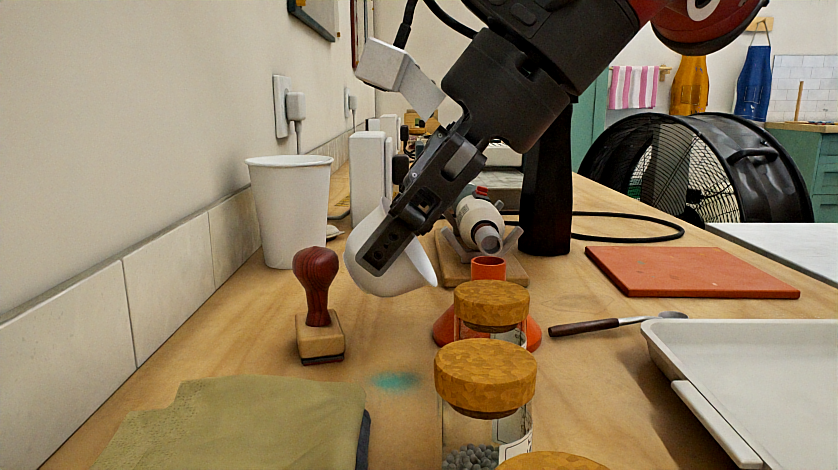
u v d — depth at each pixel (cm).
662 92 389.2
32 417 25.8
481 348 24.5
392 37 298.9
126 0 36.2
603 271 56.6
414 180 32.6
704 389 28.9
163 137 41.5
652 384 34.2
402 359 37.5
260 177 54.5
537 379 34.8
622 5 31.8
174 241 41.5
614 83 376.6
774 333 37.6
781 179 195.1
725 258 58.4
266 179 54.3
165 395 33.0
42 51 27.8
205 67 50.2
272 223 55.8
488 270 38.7
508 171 105.0
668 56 383.4
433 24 297.8
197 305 45.9
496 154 103.8
